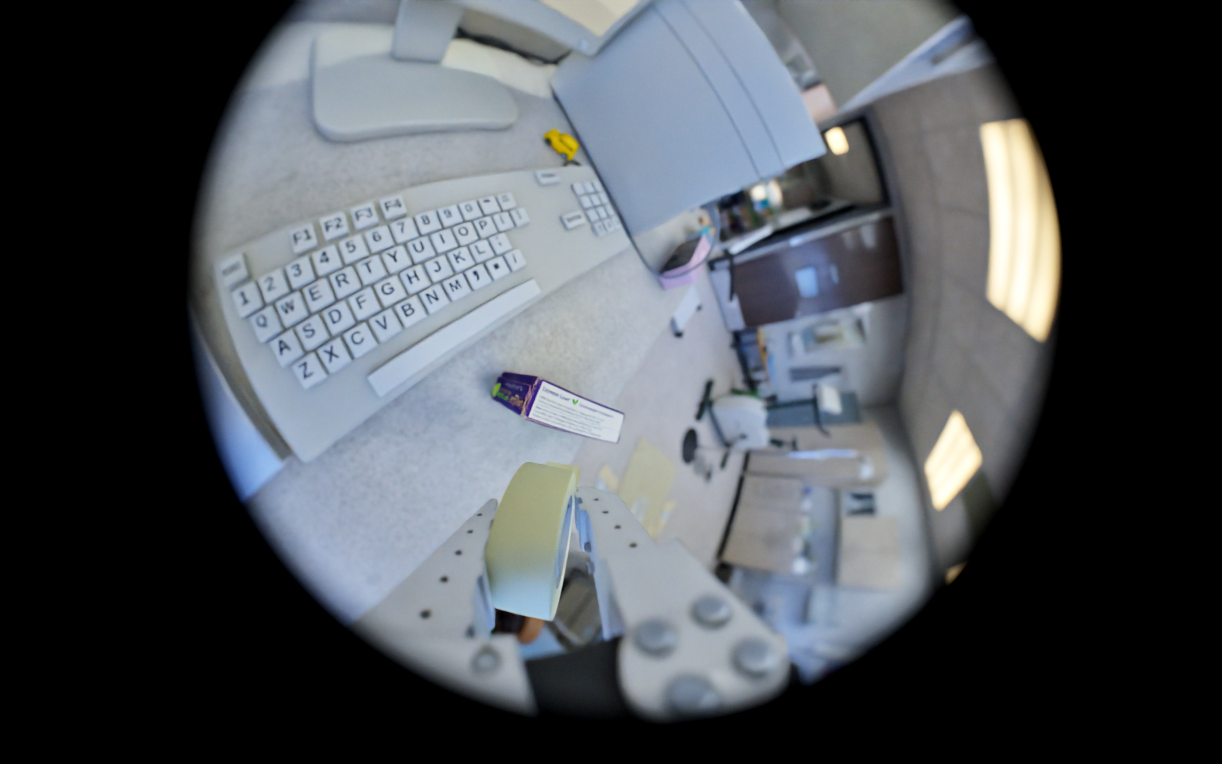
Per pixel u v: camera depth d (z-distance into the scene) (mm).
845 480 1563
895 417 1817
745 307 2744
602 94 265
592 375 241
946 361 931
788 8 255
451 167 168
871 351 2066
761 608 756
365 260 94
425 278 125
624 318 305
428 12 84
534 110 265
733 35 155
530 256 202
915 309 1466
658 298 384
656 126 255
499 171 209
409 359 106
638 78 232
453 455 119
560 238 235
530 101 262
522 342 192
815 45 276
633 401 1289
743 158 223
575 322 243
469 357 153
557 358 215
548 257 218
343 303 80
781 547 1273
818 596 711
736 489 2253
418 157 143
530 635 140
